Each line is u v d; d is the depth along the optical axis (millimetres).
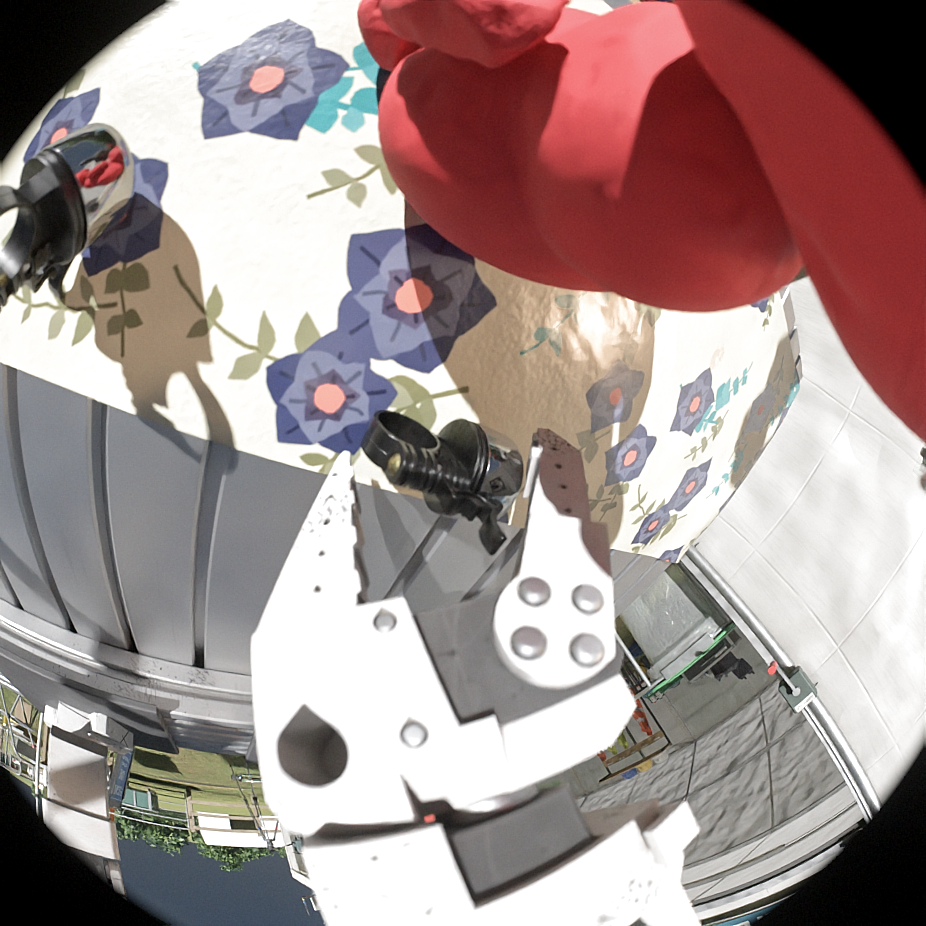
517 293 112
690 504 263
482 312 112
